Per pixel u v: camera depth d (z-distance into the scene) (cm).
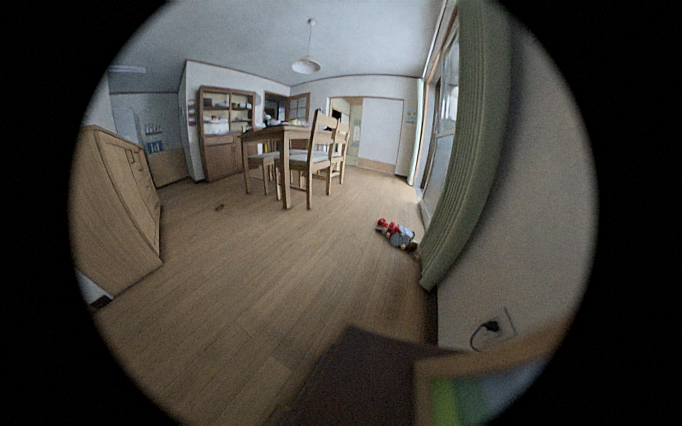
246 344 28.5
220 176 208.3
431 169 134.5
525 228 12.6
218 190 159.0
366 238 96.6
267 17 54.1
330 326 42.2
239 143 219.1
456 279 37.1
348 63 178.4
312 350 32.2
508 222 18.8
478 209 30.5
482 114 21.0
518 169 15.7
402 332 37.4
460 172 43.0
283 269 67.1
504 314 10.3
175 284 36.5
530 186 12.0
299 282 61.3
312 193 163.2
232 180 202.0
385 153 293.1
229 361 20.5
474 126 28.4
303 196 153.8
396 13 46.2
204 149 156.8
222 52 88.8
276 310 45.6
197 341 21.1
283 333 36.8
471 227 33.4
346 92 259.0
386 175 292.8
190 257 55.5
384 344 8.1
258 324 37.6
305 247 84.5
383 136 277.2
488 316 14.4
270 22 62.8
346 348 8.0
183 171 212.8
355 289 59.8
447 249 43.1
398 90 206.4
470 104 27.9
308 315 46.0
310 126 343.9
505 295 12.7
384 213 131.9
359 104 488.0
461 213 36.9
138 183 38.3
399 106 226.5
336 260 77.0
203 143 151.8
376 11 49.7
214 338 25.5
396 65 152.8
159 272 36.4
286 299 51.6
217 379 13.4
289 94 318.3
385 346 7.9
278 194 137.5
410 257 79.2
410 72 161.4
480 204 29.6
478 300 20.7
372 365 6.4
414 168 219.0
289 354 29.4
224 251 69.0
